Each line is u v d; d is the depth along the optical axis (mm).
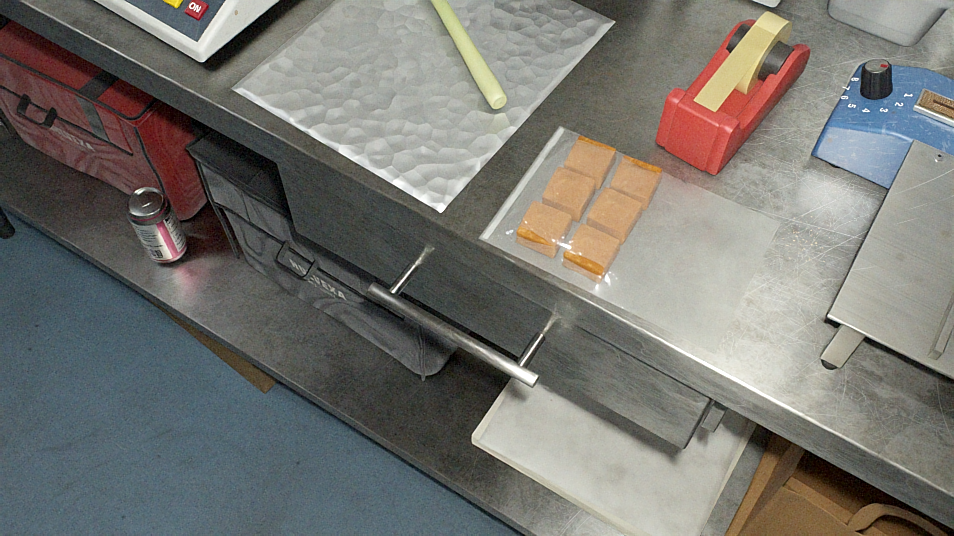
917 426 600
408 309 758
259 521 1468
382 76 768
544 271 664
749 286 658
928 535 1132
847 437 596
